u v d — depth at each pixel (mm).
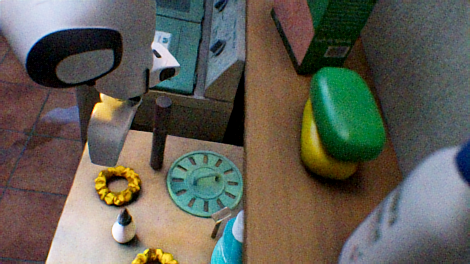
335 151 358
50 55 447
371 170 419
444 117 377
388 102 483
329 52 480
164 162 1056
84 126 1287
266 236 345
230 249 761
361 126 358
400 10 490
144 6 493
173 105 1203
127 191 956
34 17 453
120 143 587
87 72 488
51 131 1950
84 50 460
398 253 251
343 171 380
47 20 449
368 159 362
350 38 470
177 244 920
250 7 572
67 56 452
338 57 490
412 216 241
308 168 392
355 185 402
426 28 429
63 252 857
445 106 379
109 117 596
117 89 573
